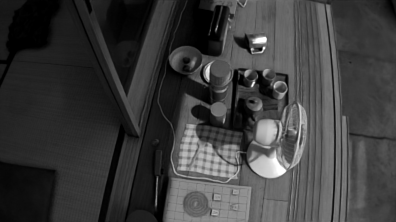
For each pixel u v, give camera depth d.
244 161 1.470
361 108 2.097
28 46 1.769
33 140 1.500
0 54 1.751
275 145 1.214
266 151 1.443
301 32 1.805
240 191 1.380
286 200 1.388
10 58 1.733
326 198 1.391
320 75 1.679
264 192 1.406
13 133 1.514
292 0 1.924
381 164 1.916
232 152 1.486
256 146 1.475
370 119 2.061
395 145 1.973
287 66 1.697
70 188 1.399
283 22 1.836
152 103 1.626
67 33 1.802
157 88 1.631
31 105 1.588
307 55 1.735
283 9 1.884
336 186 1.414
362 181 1.869
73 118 1.556
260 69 1.685
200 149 1.492
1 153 1.462
